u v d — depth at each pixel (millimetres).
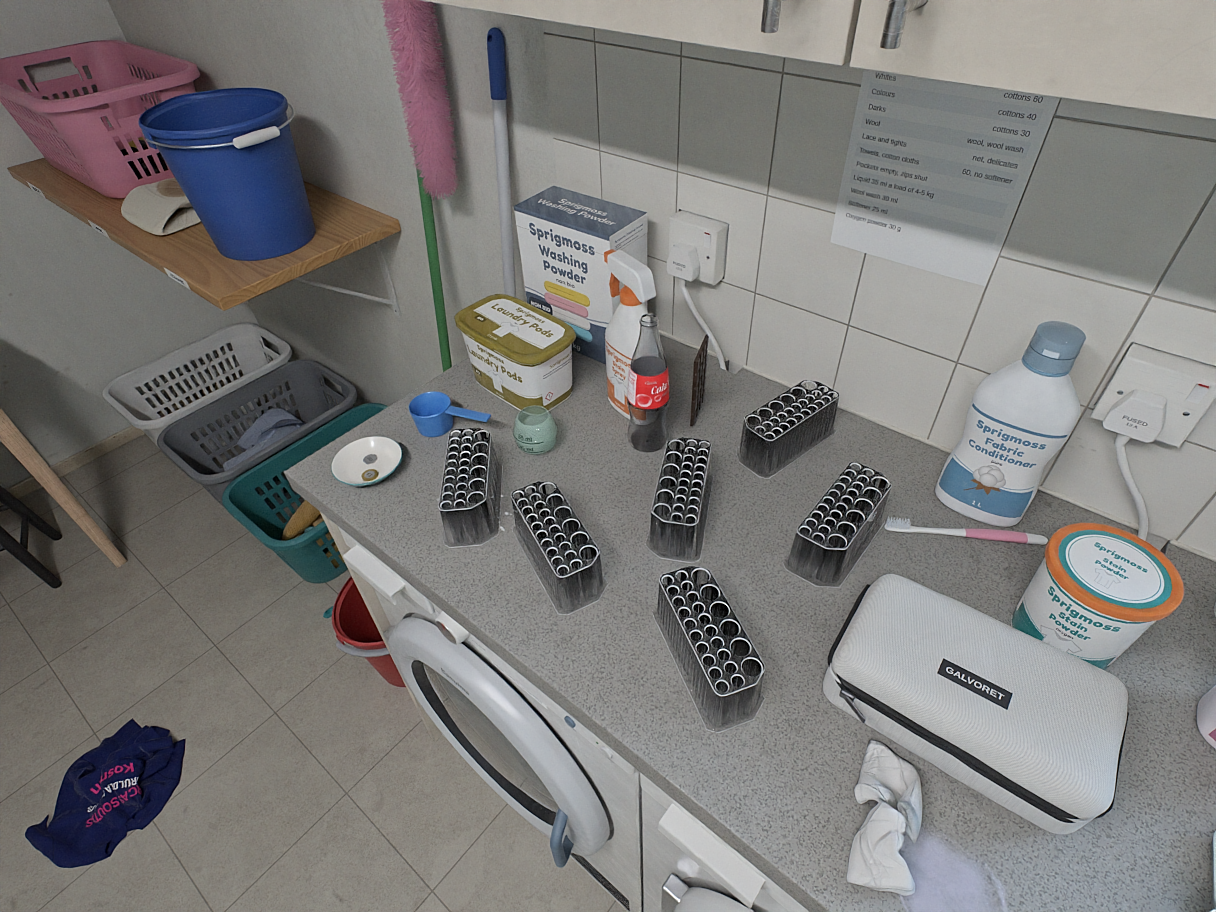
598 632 777
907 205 818
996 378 772
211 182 1318
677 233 1030
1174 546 835
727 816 631
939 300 858
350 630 1622
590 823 987
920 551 843
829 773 656
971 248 798
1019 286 789
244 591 1953
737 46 528
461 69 1184
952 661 639
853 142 818
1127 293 726
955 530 855
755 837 618
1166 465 795
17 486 2238
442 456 1000
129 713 1699
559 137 1115
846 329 967
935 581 810
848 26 472
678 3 540
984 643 651
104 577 2010
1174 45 376
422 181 1359
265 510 2016
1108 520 868
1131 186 674
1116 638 658
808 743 677
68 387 2242
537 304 1172
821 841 614
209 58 1735
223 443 2363
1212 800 629
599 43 970
